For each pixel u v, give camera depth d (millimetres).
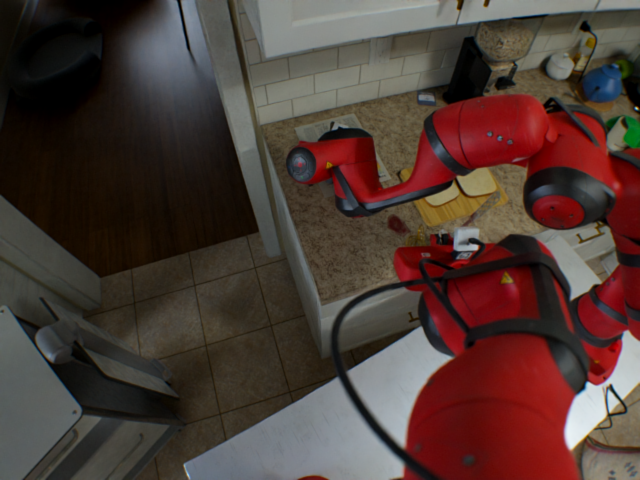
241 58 977
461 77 1180
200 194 2189
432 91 1281
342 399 823
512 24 969
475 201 1030
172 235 2053
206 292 1887
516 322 282
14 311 1303
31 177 2279
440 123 557
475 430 195
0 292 1251
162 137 2423
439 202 1013
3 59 2734
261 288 1899
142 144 2396
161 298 1871
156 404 1445
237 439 781
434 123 567
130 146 2389
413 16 666
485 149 521
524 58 1295
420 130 1186
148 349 1742
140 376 1171
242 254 1993
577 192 448
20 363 860
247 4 676
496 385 228
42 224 2096
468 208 1019
